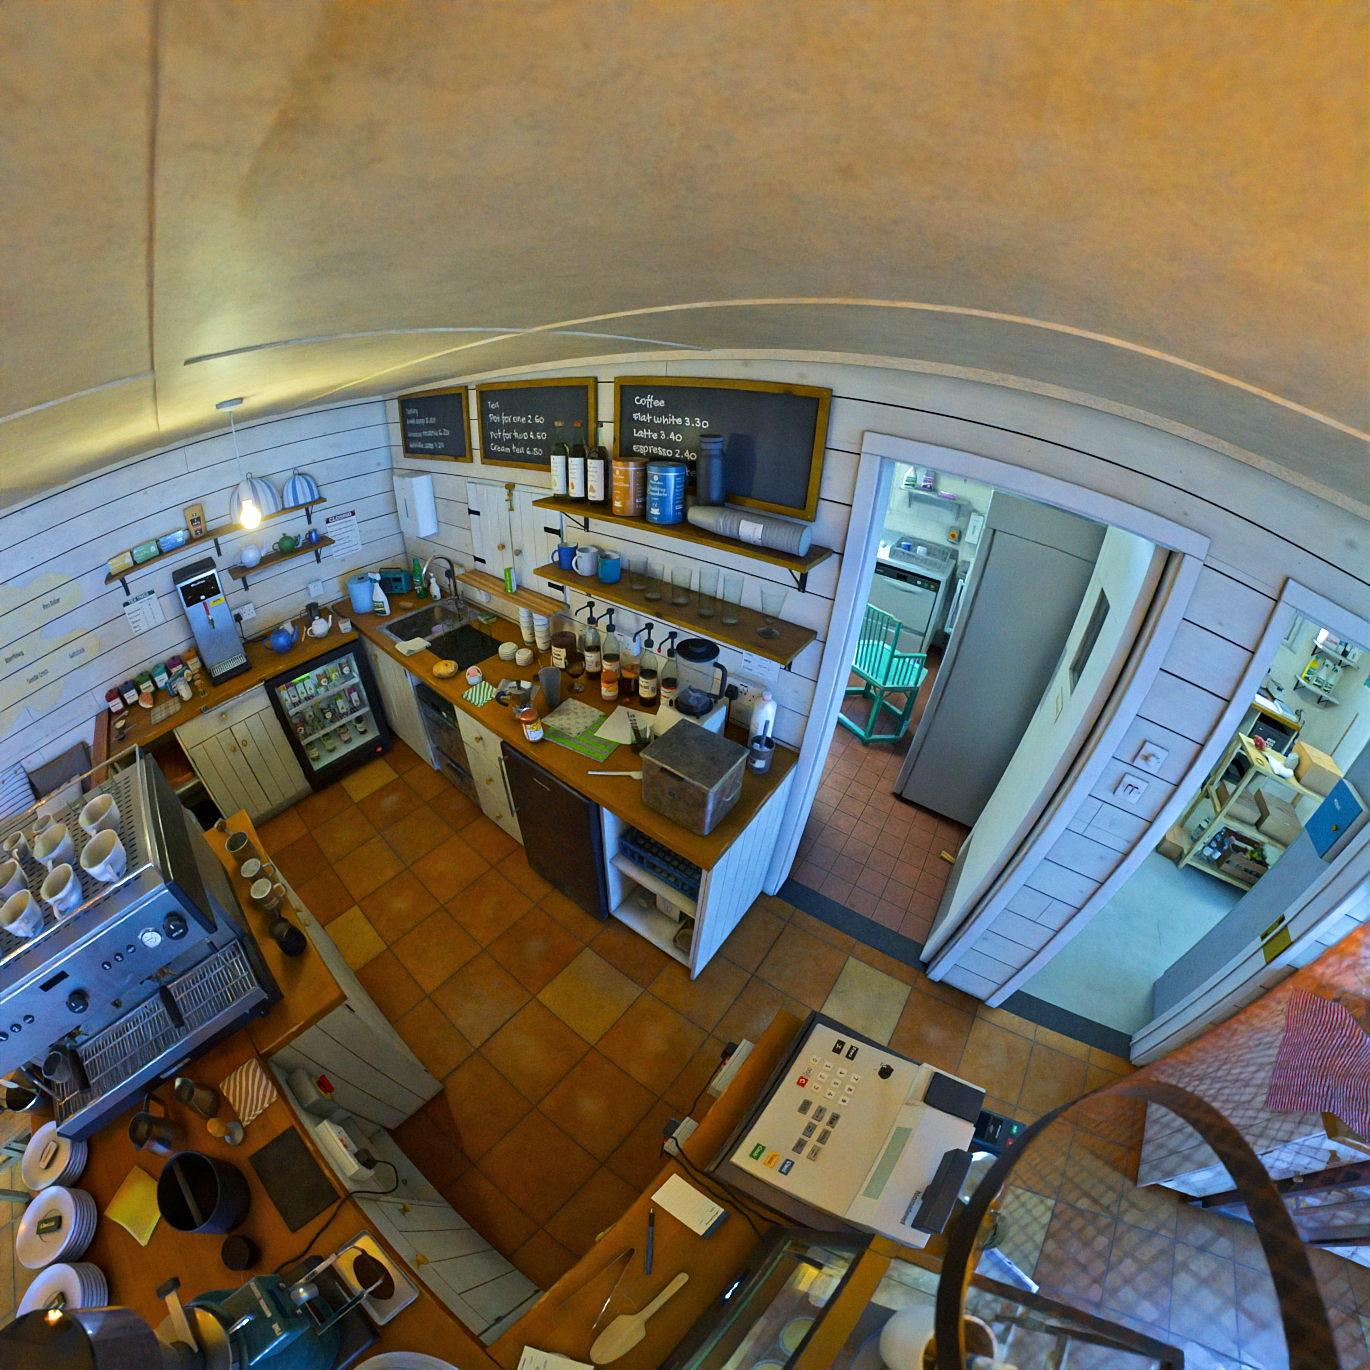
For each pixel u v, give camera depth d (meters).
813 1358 0.185
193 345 0.353
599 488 1.670
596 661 2.139
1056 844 1.306
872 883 2.334
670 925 2.021
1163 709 0.961
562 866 2.055
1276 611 0.653
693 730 1.578
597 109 0.138
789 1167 0.616
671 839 1.476
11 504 0.946
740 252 0.378
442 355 1.057
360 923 1.973
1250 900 1.137
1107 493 0.883
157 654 1.947
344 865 2.235
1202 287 0.152
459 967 1.873
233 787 2.120
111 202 0.078
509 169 0.192
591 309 0.687
